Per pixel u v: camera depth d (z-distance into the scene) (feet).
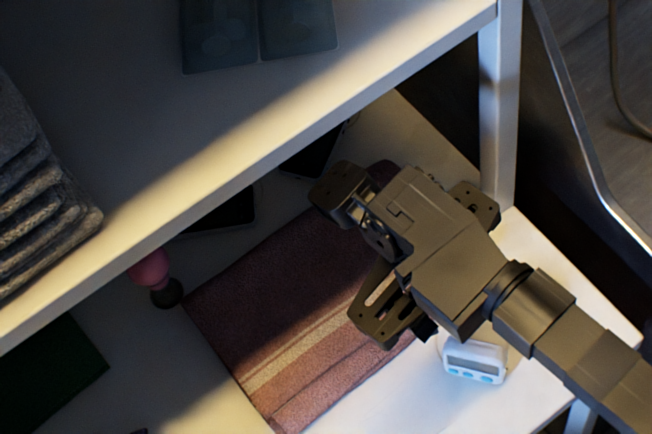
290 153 2.451
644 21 5.288
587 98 5.064
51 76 2.647
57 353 3.496
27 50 2.720
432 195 2.097
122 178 2.415
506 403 3.187
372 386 3.295
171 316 3.559
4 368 3.494
